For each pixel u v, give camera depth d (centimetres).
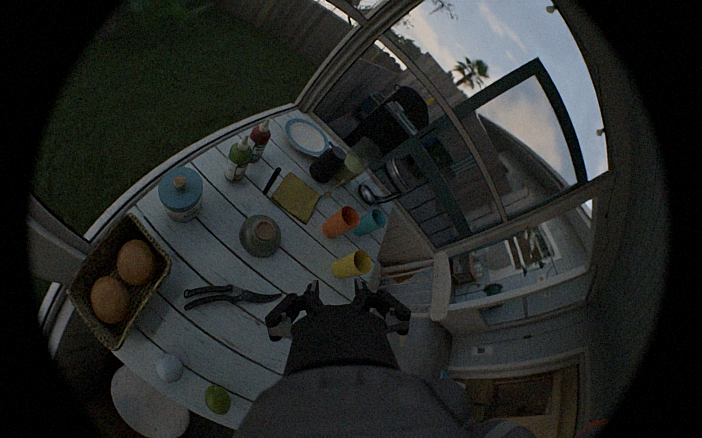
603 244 57.3
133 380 19.3
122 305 15.9
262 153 51.4
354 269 50.7
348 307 15.5
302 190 61.9
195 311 29.5
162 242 28.8
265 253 43.9
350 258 51.9
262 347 36.3
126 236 21.7
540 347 125.0
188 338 26.0
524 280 205.3
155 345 20.0
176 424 21.3
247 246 41.4
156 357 18.9
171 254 29.7
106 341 9.8
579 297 111.0
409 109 155.9
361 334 9.6
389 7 43.4
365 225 66.4
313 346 8.6
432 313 71.4
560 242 176.6
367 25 52.0
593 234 62.6
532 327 152.2
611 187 37.0
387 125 176.1
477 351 196.6
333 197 71.3
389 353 9.1
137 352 16.1
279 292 45.0
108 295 13.5
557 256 171.4
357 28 55.4
